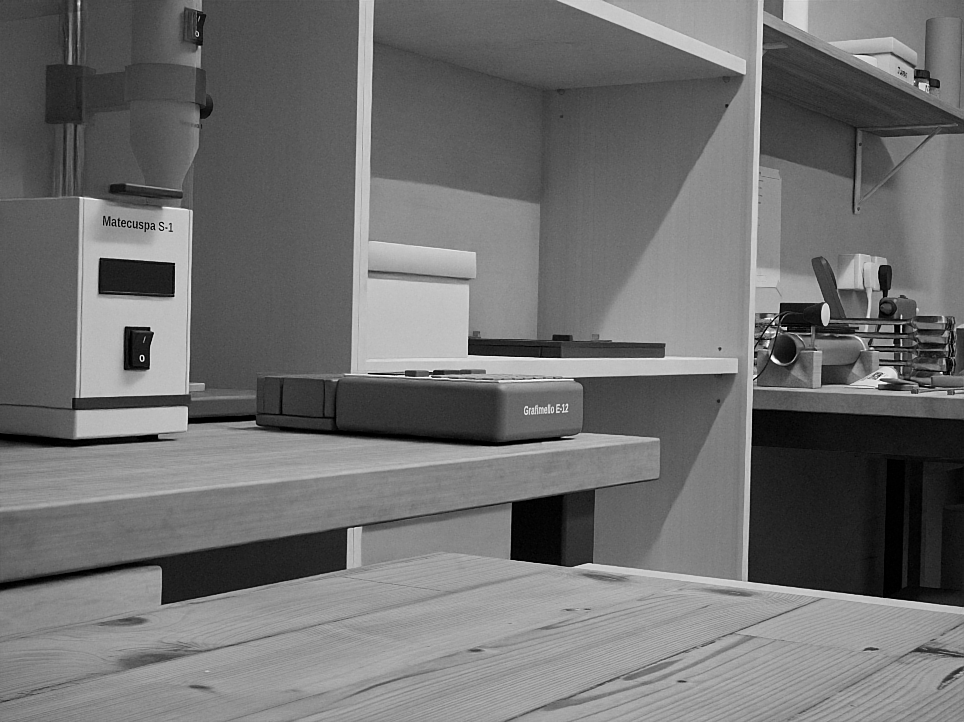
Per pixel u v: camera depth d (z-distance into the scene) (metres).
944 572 2.955
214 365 1.243
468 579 0.533
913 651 0.428
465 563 0.569
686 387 1.869
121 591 0.579
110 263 0.800
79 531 0.558
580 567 0.586
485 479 0.793
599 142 1.934
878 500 3.243
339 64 1.172
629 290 1.911
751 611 0.484
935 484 3.601
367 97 1.173
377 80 1.676
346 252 1.169
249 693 0.360
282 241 1.203
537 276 1.981
